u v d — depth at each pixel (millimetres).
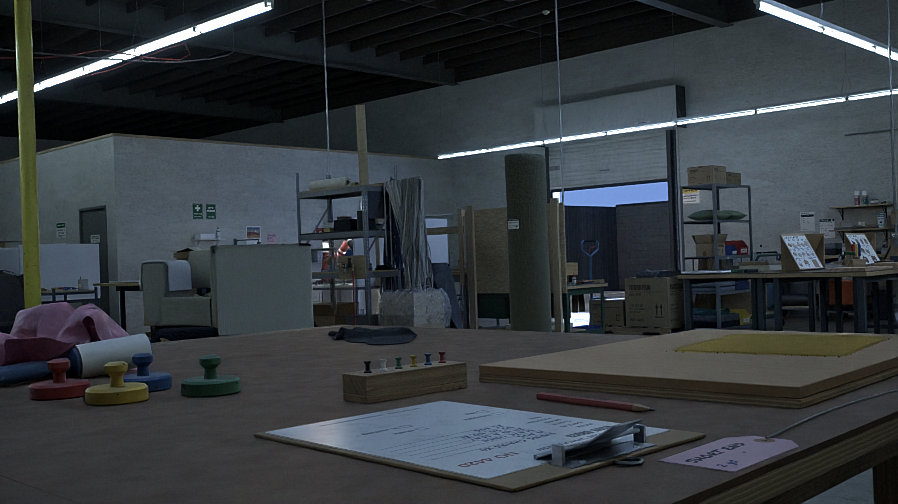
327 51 16377
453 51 17485
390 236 10376
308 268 8744
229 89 20570
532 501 577
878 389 971
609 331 12138
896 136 12932
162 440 828
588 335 1740
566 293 10044
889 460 1254
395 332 1857
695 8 13909
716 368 1026
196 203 14693
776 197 14154
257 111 22325
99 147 14044
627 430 711
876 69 13097
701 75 14978
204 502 604
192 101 21071
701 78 14979
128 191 13878
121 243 13776
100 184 14048
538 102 17302
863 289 6618
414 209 9988
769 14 14163
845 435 755
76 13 13142
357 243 11976
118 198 13762
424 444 747
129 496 627
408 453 714
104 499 622
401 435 789
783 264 7260
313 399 1046
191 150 14656
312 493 617
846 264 7488
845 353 1103
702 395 939
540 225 6894
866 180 13227
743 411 869
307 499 602
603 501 571
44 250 12539
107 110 21998
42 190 15515
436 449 726
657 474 635
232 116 21709
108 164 13854
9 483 679
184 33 9629
